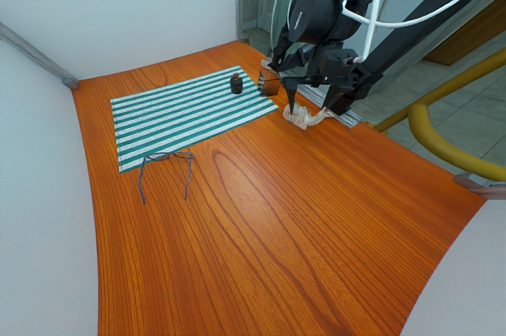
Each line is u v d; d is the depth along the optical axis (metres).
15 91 0.388
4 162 0.283
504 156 1.309
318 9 0.222
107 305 0.280
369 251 0.322
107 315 0.274
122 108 0.533
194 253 0.312
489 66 0.855
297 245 0.322
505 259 0.283
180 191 0.380
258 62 0.723
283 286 0.289
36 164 0.317
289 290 0.287
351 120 0.494
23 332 0.213
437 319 0.262
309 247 0.321
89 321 0.263
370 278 0.301
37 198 0.286
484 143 1.372
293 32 0.261
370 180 0.404
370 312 0.279
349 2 0.237
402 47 0.333
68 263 0.272
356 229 0.342
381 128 1.313
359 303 0.283
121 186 0.386
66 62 0.563
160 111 0.530
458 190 0.398
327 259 0.312
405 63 1.451
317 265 0.306
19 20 0.477
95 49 0.572
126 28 0.574
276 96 0.589
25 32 0.492
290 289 0.287
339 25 0.248
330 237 0.332
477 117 1.526
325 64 0.233
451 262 0.312
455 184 0.406
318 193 0.382
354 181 0.402
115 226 0.339
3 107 0.342
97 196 0.374
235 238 0.327
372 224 0.349
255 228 0.337
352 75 0.408
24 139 0.330
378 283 0.298
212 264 0.303
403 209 0.368
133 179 0.396
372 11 0.171
